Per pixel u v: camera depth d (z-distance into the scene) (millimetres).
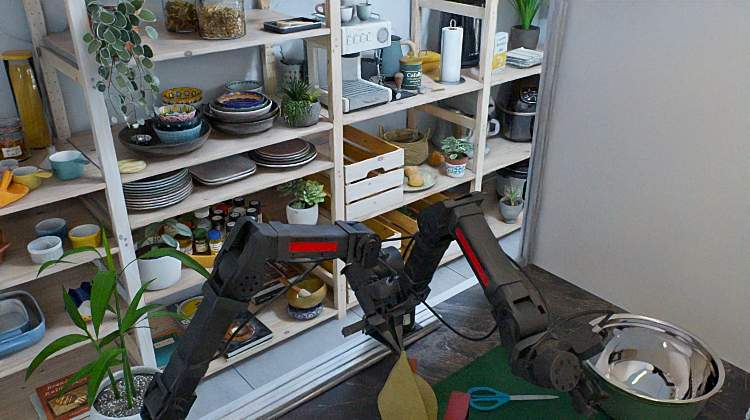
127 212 2105
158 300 2803
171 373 1092
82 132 2311
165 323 2723
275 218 2687
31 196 1844
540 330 1064
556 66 1536
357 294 1237
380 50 2901
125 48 1764
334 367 1363
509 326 1047
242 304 1090
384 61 2904
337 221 1218
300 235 1114
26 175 1854
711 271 1401
